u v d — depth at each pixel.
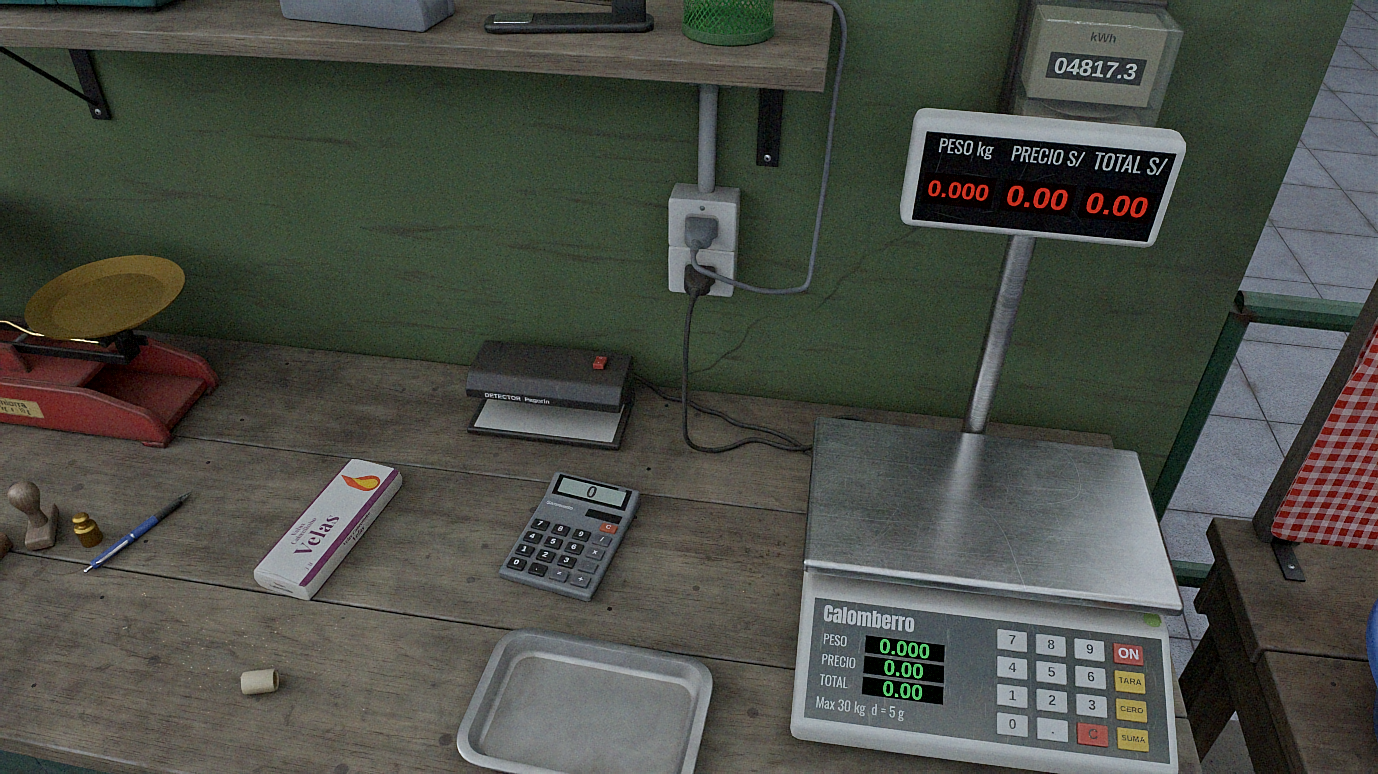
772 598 0.980
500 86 1.036
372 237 1.184
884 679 0.832
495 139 1.076
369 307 1.253
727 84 0.790
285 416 1.195
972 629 0.850
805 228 1.085
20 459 1.122
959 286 1.100
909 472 0.957
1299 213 3.544
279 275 1.243
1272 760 1.004
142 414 1.113
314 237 1.197
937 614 0.859
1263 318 1.119
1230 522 1.181
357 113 1.082
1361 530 1.033
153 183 1.184
